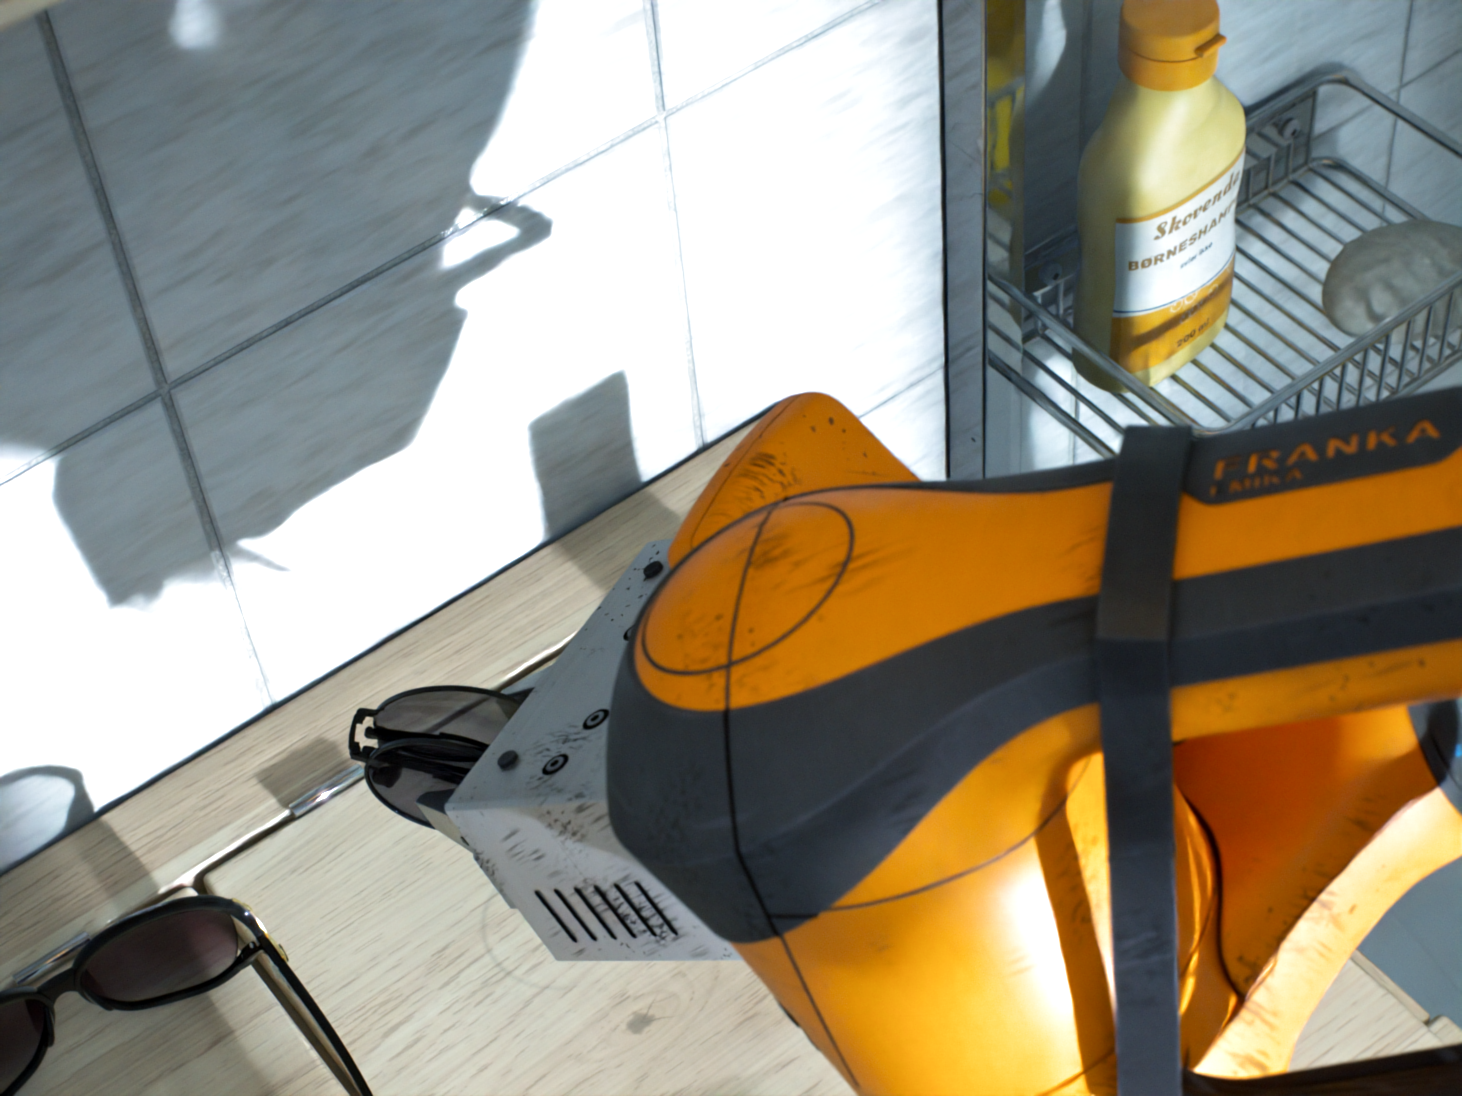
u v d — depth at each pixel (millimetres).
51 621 867
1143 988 502
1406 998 845
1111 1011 521
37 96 737
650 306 952
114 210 779
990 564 489
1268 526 464
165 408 842
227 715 950
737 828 492
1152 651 459
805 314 1009
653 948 709
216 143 786
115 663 898
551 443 966
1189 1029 532
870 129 965
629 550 990
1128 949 498
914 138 984
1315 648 452
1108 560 469
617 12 853
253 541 902
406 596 969
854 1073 546
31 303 781
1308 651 452
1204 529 471
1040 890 505
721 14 882
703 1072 843
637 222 920
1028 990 513
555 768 697
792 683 490
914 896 498
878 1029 524
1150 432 498
